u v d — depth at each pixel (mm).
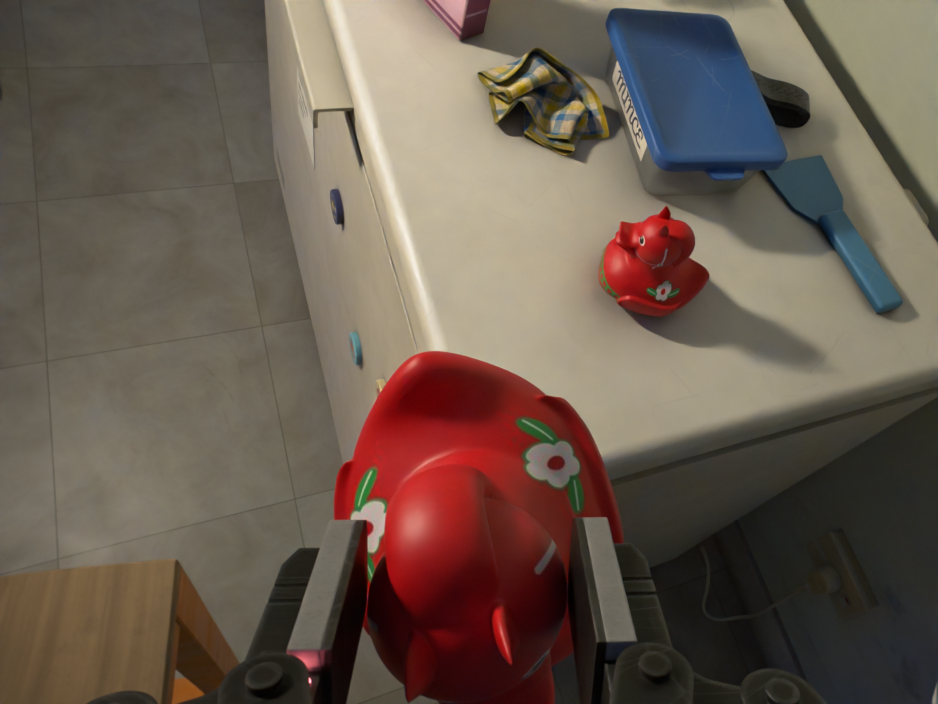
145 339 1356
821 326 691
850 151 829
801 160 791
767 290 694
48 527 1172
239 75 1706
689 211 716
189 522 1230
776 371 651
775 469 857
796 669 1302
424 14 746
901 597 1073
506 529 156
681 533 1079
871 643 1143
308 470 1323
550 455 196
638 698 115
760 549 1362
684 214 713
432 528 146
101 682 486
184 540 1216
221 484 1273
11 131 1482
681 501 822
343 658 133
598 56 790
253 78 1713
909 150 942
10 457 1205
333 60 706
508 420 196
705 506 923
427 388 191
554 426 202
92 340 1329
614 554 148
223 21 1771
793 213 755
